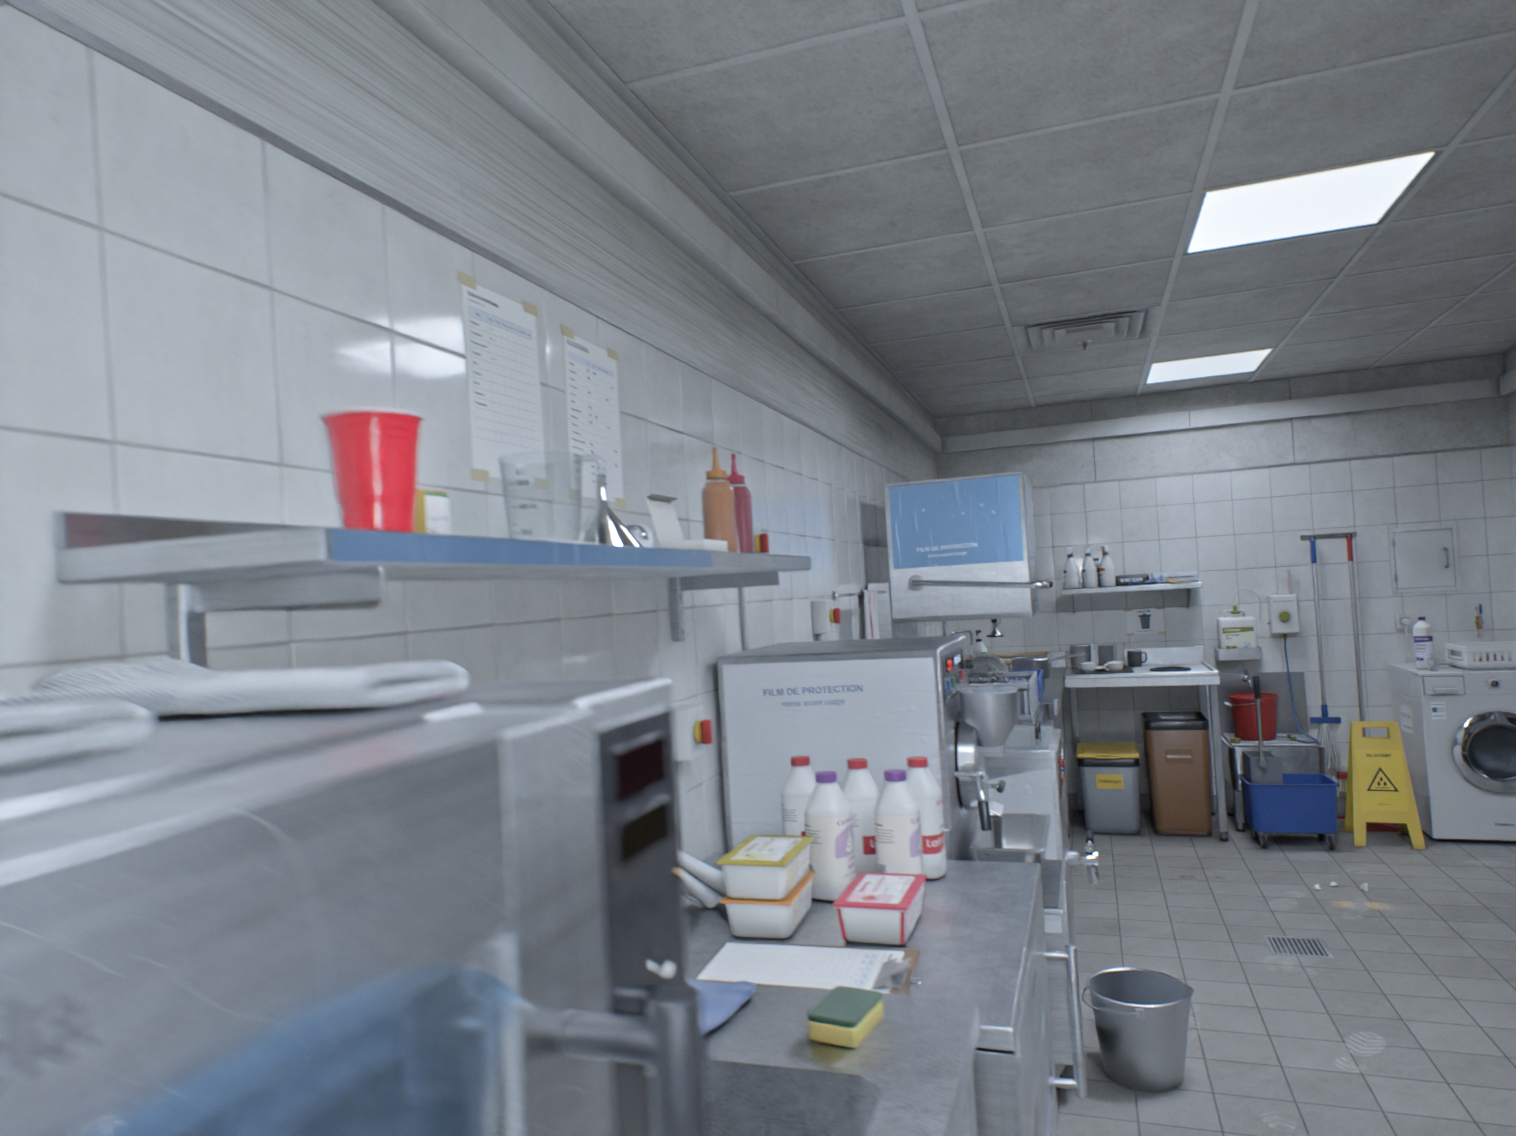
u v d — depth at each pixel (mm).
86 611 909
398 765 331
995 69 2062
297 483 1158
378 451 934
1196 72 2131
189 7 1061
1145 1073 2762
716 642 2416
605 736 483
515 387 1616
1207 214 2985
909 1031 1213
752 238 2896
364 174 1304
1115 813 5462
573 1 1747
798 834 2048
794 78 2047
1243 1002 3296
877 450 4503
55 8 922
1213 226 3093
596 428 1879
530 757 407
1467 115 2435
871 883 1733
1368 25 1995
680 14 1803
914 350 4475
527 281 1676
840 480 3773
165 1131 244
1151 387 5739
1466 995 3276
